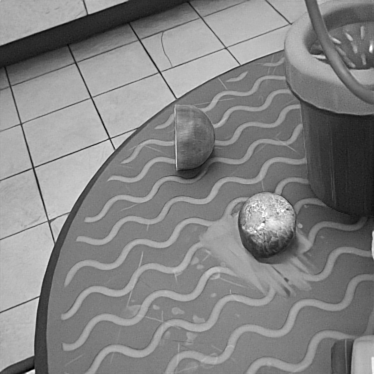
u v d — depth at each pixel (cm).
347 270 47.3
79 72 191.3
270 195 49.2
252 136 59.9
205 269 49.8
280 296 46.8
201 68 181.1
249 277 48.4
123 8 203.2
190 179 57.3
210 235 52.1
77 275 51.7
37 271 138.0
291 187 54.3
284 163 56.5
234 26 193.6
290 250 49.6
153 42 195.6
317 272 47.7
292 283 47.4
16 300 133.4
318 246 49.4
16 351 124.3
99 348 46.4
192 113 55.3
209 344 45.0
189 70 181.5
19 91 189.9
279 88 64.3
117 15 203.9
